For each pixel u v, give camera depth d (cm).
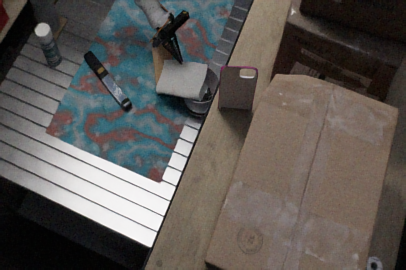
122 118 214.9
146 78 223.0
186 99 205.5
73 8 240.3
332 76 98.1
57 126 213.4
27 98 219.0
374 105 85.5
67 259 277.3
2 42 269.0
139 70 224.7
